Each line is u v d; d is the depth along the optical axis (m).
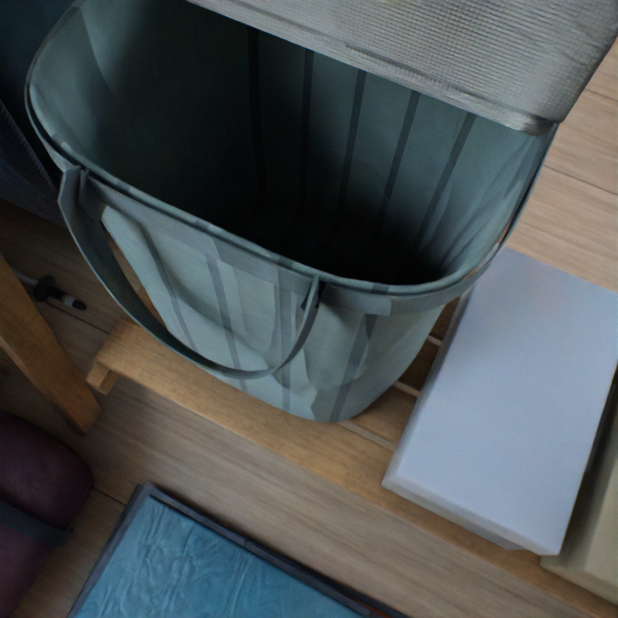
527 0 0.099
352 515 0.796
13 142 0.707
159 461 0.818
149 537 0.757
